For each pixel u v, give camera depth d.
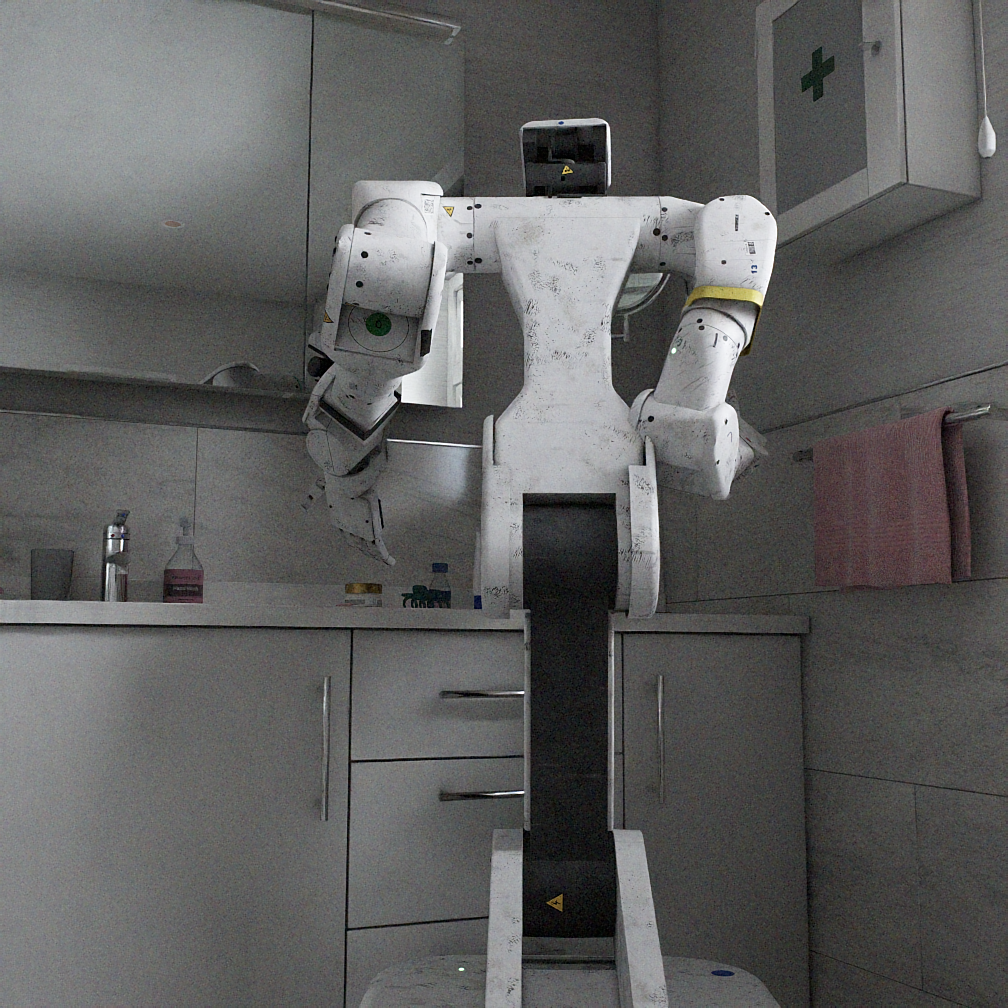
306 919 1.698
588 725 1.499
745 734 2.015
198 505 2.175
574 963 1.674
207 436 2.196
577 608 1.496
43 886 1.571
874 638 1.923
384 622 1.771
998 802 1.672
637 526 1.476
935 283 1.854
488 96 2.516
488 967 1.314
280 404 2.266
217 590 2.157
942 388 1.814
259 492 2.221
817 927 2.015
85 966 1.579
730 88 2.416
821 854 2.016
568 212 1.609
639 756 1.933
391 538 2.311
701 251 1.554
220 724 1.682
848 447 1.859
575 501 1.555
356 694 1.763
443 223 1.600
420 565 2.328
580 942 1.856
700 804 1.966
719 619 1.998
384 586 2.280
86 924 1.586
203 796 1.662
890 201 1.789
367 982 1.721
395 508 2.321
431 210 1.583
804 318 2.153
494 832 1.553
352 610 1.755
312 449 1.672
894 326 1.934
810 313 2.137
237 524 2.199
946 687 1.774
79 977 1.575
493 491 1.499
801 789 2.046
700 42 2.532
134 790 1.628
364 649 1.776
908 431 1.742
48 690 1.600
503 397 2.450
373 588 2.020
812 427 2.098
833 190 1.855
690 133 2.550
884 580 1.767
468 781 1.815
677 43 2.620
